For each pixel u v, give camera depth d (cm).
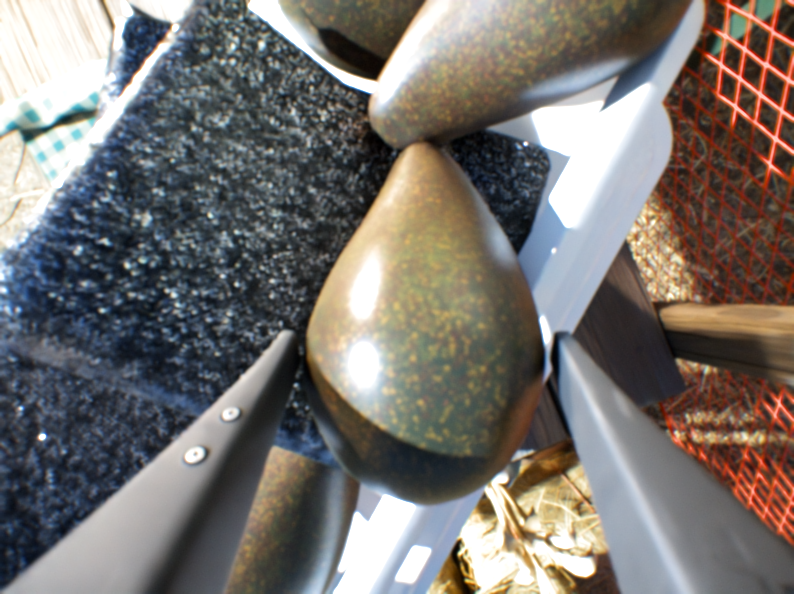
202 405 12.7
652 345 50.5
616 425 8.1
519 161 20.5
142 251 12.1
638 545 6.7
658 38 13.0
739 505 6.6
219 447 8.2
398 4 15.6
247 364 13.2
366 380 9.8
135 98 12.7
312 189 15.0
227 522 7.8
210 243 13.1
